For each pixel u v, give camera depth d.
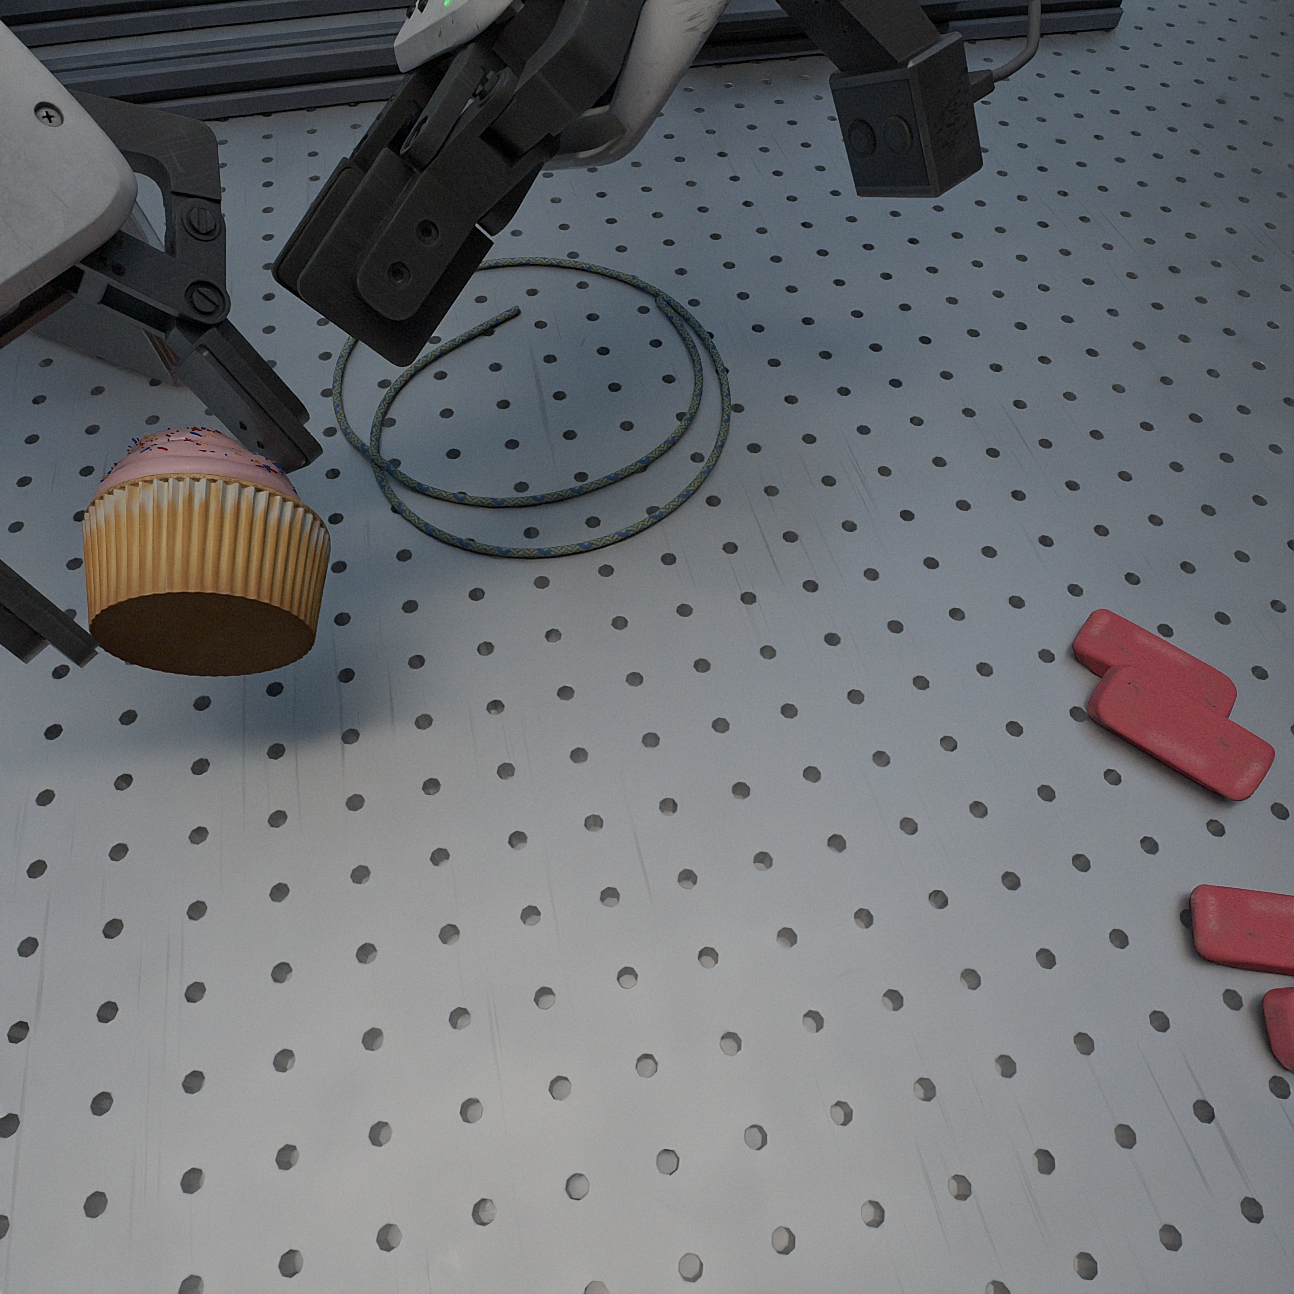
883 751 0.302
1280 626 0.332
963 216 0.467
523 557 0.341
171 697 0.308
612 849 0.282
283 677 0.313
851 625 0.329
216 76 0.487
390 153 0.201
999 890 0.277
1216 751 0.288
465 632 0.324
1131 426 0.386
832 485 0.371
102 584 0.209
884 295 0.431
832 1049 0.252
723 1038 0.264
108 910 0.269
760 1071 0.249
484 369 0.398
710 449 0.374
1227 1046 0.253
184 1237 0.225
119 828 0.283
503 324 0.415
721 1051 0.251
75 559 0.340
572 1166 0.235
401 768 0.295
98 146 0.191
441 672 0.315
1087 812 0.291
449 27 0.203
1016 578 0.341
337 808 0.288
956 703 0.312
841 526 0.353
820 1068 0.249
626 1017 0.256
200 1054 0.248
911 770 0.298
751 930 0.269
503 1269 0.223
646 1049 0.251
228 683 0.311
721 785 0.294
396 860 0.279
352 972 0.261
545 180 0.478
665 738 0.303
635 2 0.186
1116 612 0.334
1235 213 0.475
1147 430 0.391
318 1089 0.244
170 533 0.208
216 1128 0.238
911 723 0.307
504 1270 0.223
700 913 0.272
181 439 0.224
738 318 0.420
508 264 0.436
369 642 0.321
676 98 0.526
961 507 0.366
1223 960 0.259
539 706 0.309
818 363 0.404
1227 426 0.388
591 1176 0.234
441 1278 0.222
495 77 0.186
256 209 0.461
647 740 0.309
